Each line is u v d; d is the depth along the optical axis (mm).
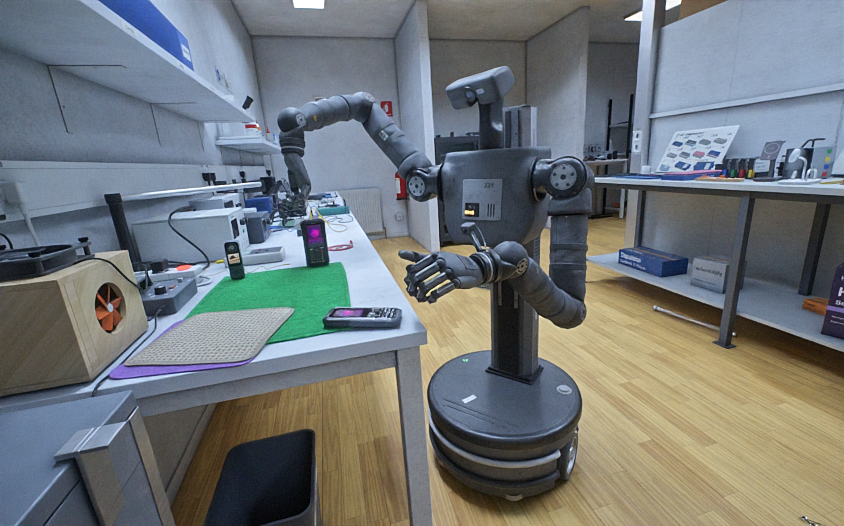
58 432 303
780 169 2008
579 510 1113
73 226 939
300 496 1093
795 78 2032
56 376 490
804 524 1032
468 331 2310
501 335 1329
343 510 1162
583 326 2280
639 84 2929
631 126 5995
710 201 2568
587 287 2927
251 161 3422
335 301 744
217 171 2059
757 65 2197
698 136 2506
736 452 1285
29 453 282
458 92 994
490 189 1016
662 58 2781
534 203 978
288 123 950
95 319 527
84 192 902
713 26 2406
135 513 337
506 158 989
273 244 1378
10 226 754
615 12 4347
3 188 668
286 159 964
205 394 545
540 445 1066
